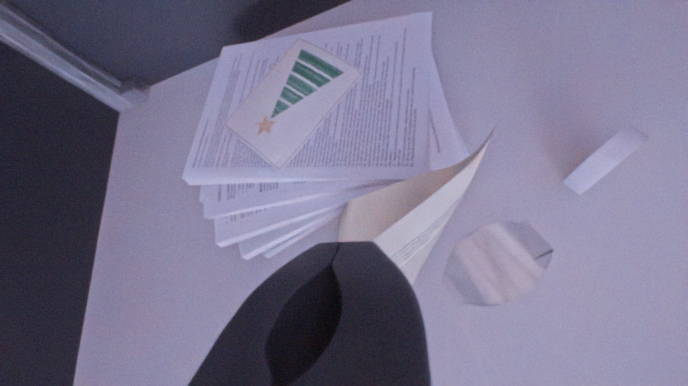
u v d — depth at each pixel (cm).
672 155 30.3
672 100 32.0
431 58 33.3
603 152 26.2
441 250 34.1
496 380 28.5
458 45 42.8
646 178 30.3
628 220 29.6
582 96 35.0
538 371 27.8
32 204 44.4
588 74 35.7
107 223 52.8
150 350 41.4
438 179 27.2
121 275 47.7
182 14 50.5
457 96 40.1
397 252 19.4
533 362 28.1
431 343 31.2
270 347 8.8
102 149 57.3
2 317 38.2
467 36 42.8
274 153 33.1
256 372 7.7
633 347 26.4
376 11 50.1
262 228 33.7
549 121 35.2
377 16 49.6
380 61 34.0
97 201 53.8
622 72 34.6
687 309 26.1
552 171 33.3
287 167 33.0
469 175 21.0
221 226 35.6
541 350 28.3
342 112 33.3
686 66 32.7
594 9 38.2
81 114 55.2
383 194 29.2
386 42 34.7
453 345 30.6
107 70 58.1
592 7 38.4
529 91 37.2
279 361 9.3
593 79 35.3
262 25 54.6
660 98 32.4
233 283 40.9
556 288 29.5
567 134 34.1
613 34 36.4
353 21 51.0
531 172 33.9
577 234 30.5
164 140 55.7
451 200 20.9
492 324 30.2
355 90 33.7
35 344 40.5
